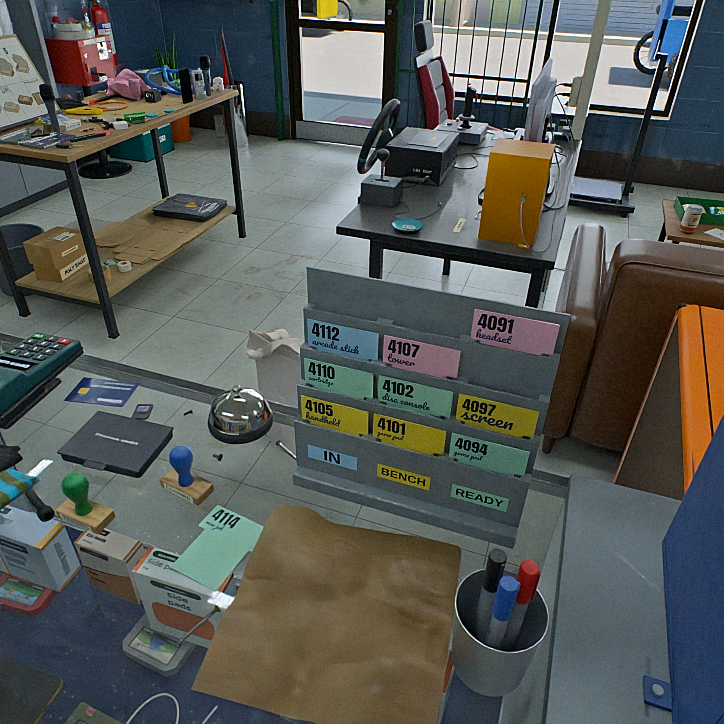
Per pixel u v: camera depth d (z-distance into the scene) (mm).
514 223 1705
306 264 3244
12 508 863
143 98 2879
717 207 2806
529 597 477
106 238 3019
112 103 2772
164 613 786
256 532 653
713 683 437
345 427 657
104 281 2482
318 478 693
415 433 626
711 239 2582
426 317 593
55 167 2217
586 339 1743
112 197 3996
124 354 2526
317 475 697
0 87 2356
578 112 2601
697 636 488
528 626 527
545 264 1661
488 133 2709
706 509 534
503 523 644
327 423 663
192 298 2921
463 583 514
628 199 4151
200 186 4199
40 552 814
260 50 4860
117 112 2639
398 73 4523
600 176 4501
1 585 1096
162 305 2861
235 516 670
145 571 748
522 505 620
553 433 1966
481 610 507
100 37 3938
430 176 2105
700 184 4303
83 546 814
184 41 5037
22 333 2642
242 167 4554
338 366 628
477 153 2456
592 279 1912
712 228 2682
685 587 543
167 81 2939
